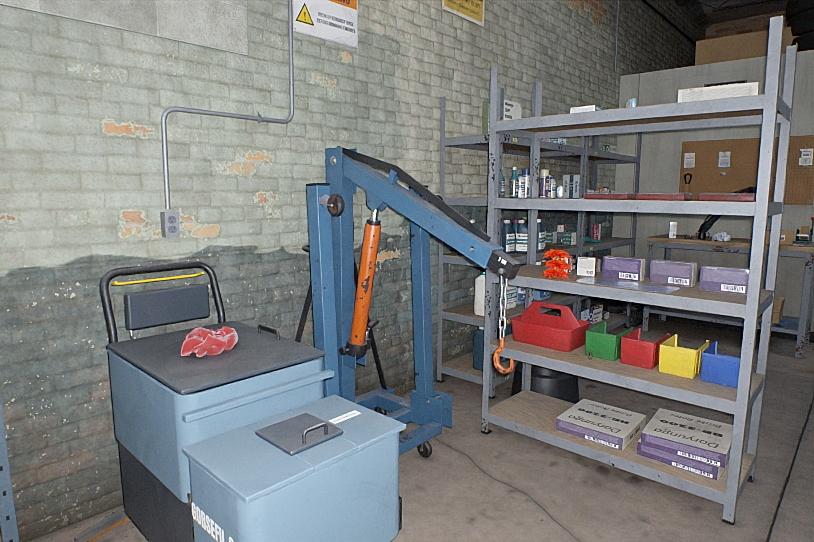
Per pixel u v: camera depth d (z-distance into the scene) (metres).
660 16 6.099
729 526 1.960
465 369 3.426
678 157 5.091
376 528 1.389
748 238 4.745
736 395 1.993
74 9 1.791
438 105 3.290
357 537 1.337
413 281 2.549
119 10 1.898
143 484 1.588
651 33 5.967
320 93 2.611
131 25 1.934
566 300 3.896
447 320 3.587
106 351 1.984
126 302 1.759
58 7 1.755
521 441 2.671
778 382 3.509
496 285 3.148
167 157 2.064
